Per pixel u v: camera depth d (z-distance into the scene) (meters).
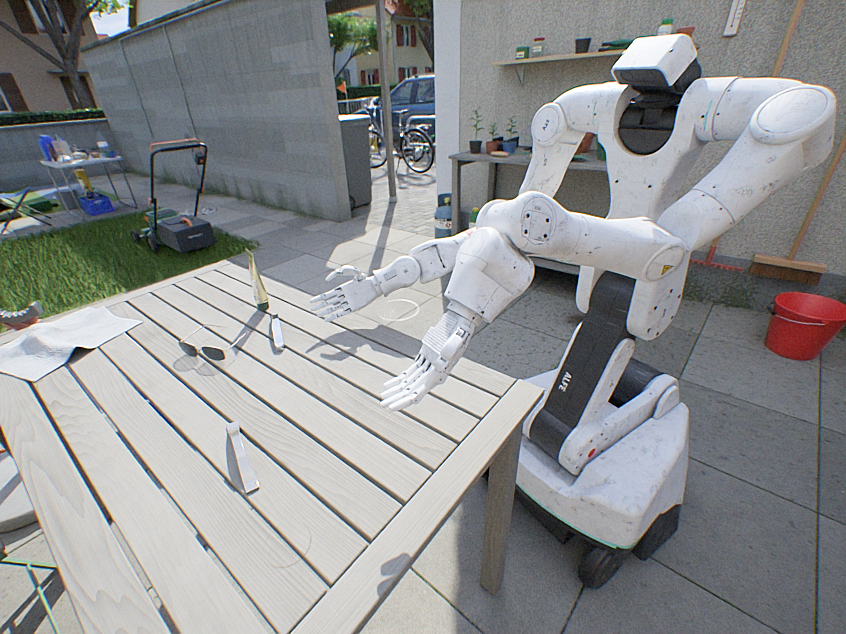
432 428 0.742
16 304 3.071
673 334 2.251
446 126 3.318
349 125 4.461
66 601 1.205
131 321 1.153
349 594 0.500
